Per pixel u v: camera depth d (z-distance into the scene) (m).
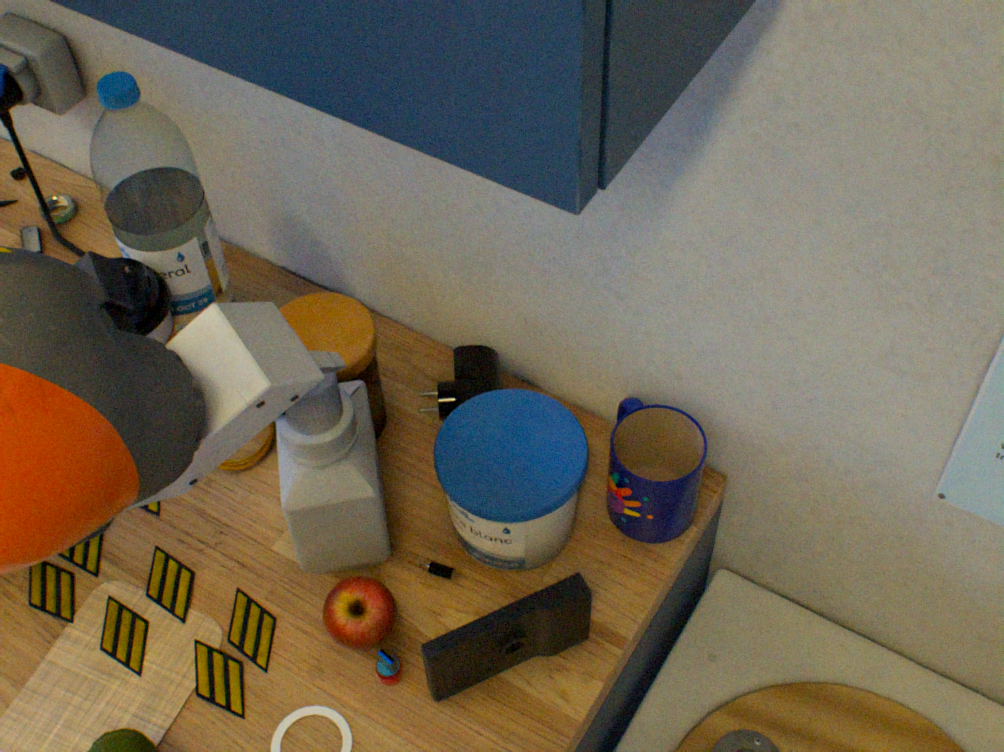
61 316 0.615
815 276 0.930
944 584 1.112
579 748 1.055
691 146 0.905
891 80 0.777
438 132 0.545
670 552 1.112
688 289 1.017
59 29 1.251
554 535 1.072
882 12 0.747
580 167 0.514
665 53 0.543
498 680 1.040
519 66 0.490
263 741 1.011
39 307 0.607
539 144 0.516
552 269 1.095
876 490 1.070
